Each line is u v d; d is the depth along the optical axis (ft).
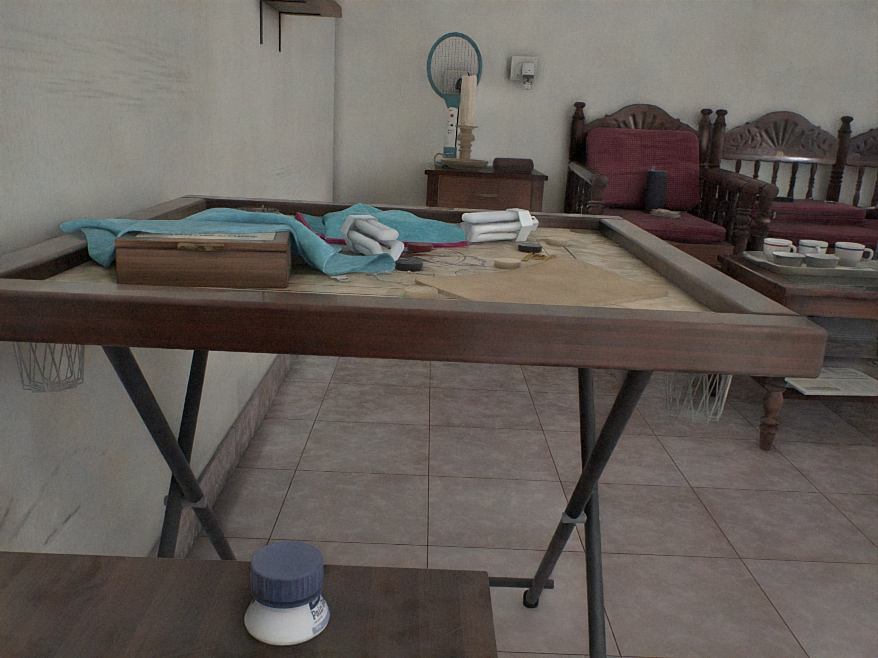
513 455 6.391
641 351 1.982
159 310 1.944
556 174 11.302
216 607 1.340
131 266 2.298
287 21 7.295
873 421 7.585
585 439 3.485
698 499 5.802
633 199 10.606
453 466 6.134
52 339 1.962
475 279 2.602
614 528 5.322
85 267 2.534
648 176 10.327
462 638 1.294
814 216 10.127
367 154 11.207
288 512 5.306
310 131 8.976
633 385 2.444
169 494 3.318
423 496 5.627
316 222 3.577
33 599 1.336
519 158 10.129
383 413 7.136
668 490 5.920
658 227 9.454
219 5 5.006
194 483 3.203
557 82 10.963
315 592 1.278
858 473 6.396
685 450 6.670
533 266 2.822
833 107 11.083
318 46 9.280
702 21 10.764
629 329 1.966
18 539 2.777
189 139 4.517
